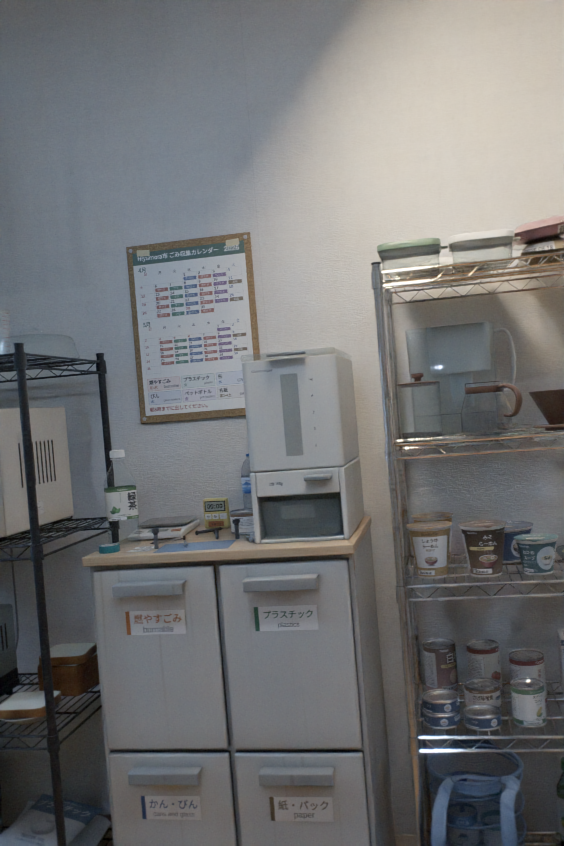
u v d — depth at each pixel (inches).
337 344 81.83
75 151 86.30
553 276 76.47
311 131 81.66
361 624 67.76
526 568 67.41
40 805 81.11
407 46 79.69
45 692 68.46
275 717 67.18
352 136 80.93
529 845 79.55
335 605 65.98
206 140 83.66
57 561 88.09
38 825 77.60
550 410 66.72
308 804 66.87
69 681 77.93
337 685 66.15
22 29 86.98
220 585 68.52
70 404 87.27
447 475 80.23
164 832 69.26
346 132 81.03
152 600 68.83
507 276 73.19
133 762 69.58
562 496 78.30
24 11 86.88
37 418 77.47
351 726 66.04
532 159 77.88
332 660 66.16
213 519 80.56
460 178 79.15
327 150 81.43
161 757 69.11
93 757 88.01
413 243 67.22
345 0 80.65
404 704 81.69
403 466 79.33
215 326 83.71
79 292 86.70
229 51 82.94
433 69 79.31
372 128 80.55
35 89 86.92
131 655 69.33
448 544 69.08
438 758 81.23
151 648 68.98
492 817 71.66
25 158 87.36
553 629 78.83
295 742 66.93
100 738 87.79
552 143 77.50
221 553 67.35
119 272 85.81
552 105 77.40
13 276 88.03
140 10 84.53
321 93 81.36
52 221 87.01
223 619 67.85
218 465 84.47
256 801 67.69
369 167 80.72
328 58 81.13
